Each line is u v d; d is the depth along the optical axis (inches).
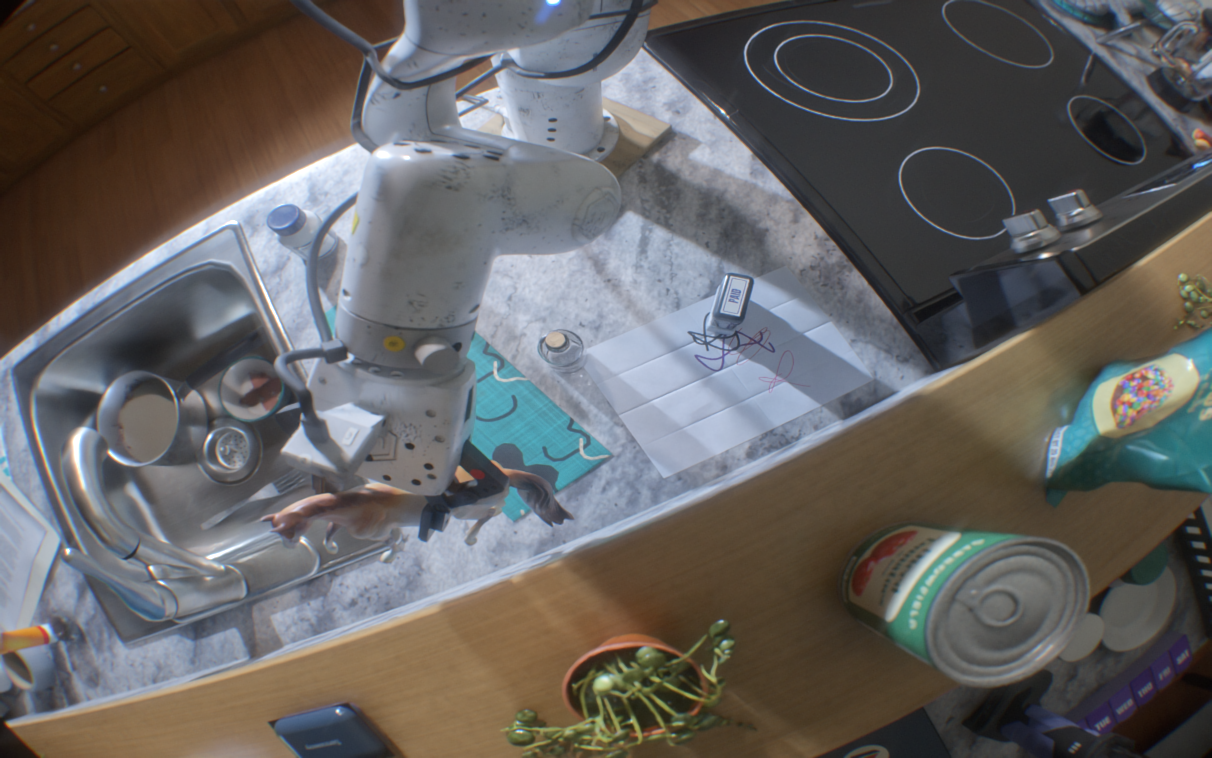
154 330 29.15
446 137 13.86
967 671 7.65
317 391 13.95
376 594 23.34
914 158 27.19
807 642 11.78
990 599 7.90
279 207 23.09
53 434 25.81
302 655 11.68
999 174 27.10
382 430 13.61
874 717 11.31
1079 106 28.43
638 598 12.03
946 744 17.16
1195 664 52.49
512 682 11.62
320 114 69.09
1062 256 14.98
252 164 67.67
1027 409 12.79
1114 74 29.21
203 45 66.18
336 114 69.00
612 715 9.57
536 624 11.91
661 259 26.24
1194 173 16.98
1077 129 27.99
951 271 25.92
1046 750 12.60
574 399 25.03
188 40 63.55
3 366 25.45
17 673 20.29
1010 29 29.80
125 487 29.53
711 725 9.26
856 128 27.52
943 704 17.59
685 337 25.52
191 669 22.23
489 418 24.83
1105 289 13.44
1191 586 18.10
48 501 23.87
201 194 66.94
